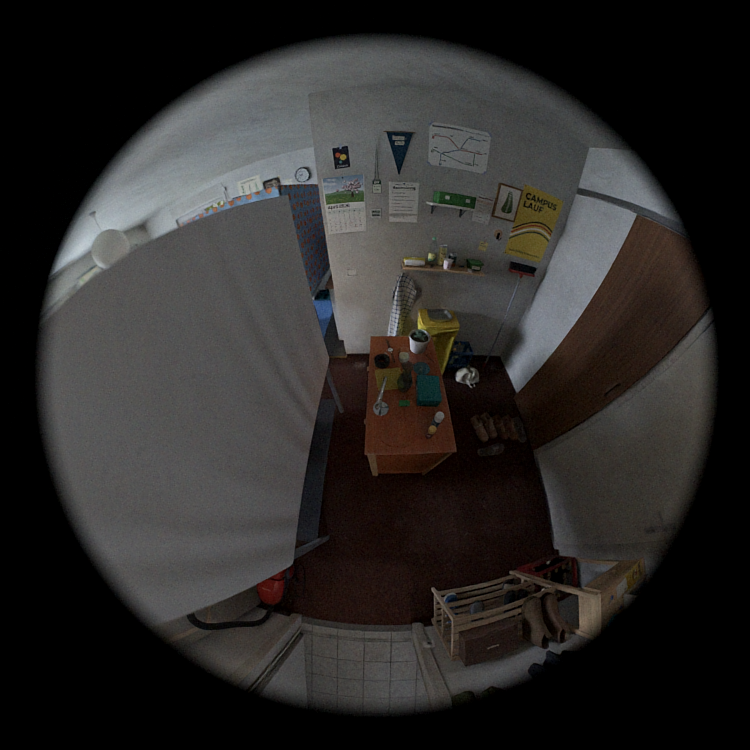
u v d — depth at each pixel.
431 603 0.841
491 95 0.338
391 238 1.269
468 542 1.119
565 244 0.987
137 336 0.166
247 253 0.407
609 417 0.750
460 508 1.300
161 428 0.209
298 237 1.209
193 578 0.171
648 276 0.397
